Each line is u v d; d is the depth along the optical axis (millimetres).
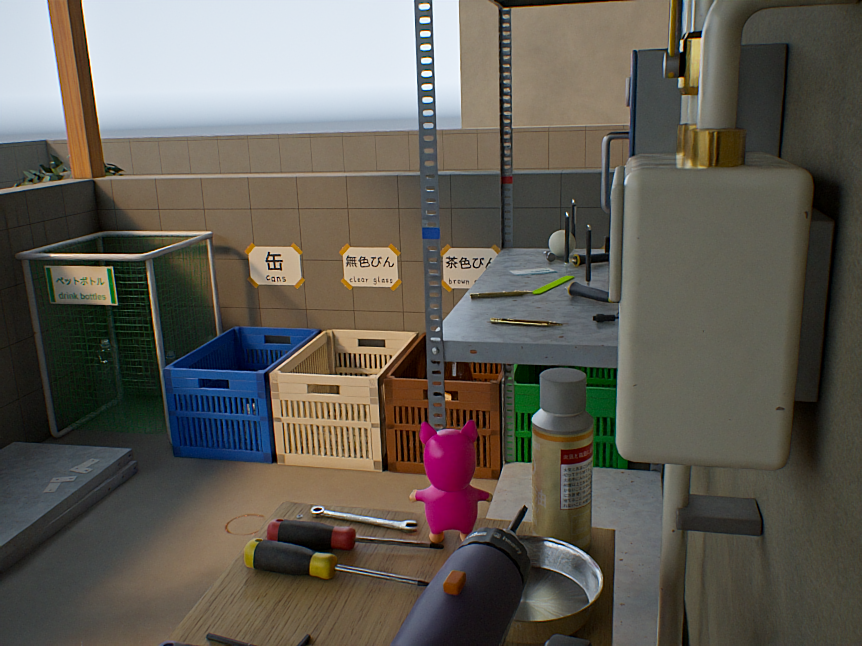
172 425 2851
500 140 2218
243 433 2797
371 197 3060
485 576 513
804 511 685
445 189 2987
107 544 2314
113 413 2966
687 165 616
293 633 810
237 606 857
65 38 3188
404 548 957
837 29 622
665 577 930
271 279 3243
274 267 3226
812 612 647
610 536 968
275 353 3290
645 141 860
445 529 947
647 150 862
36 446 2816
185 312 3373
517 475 2390
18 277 2912
